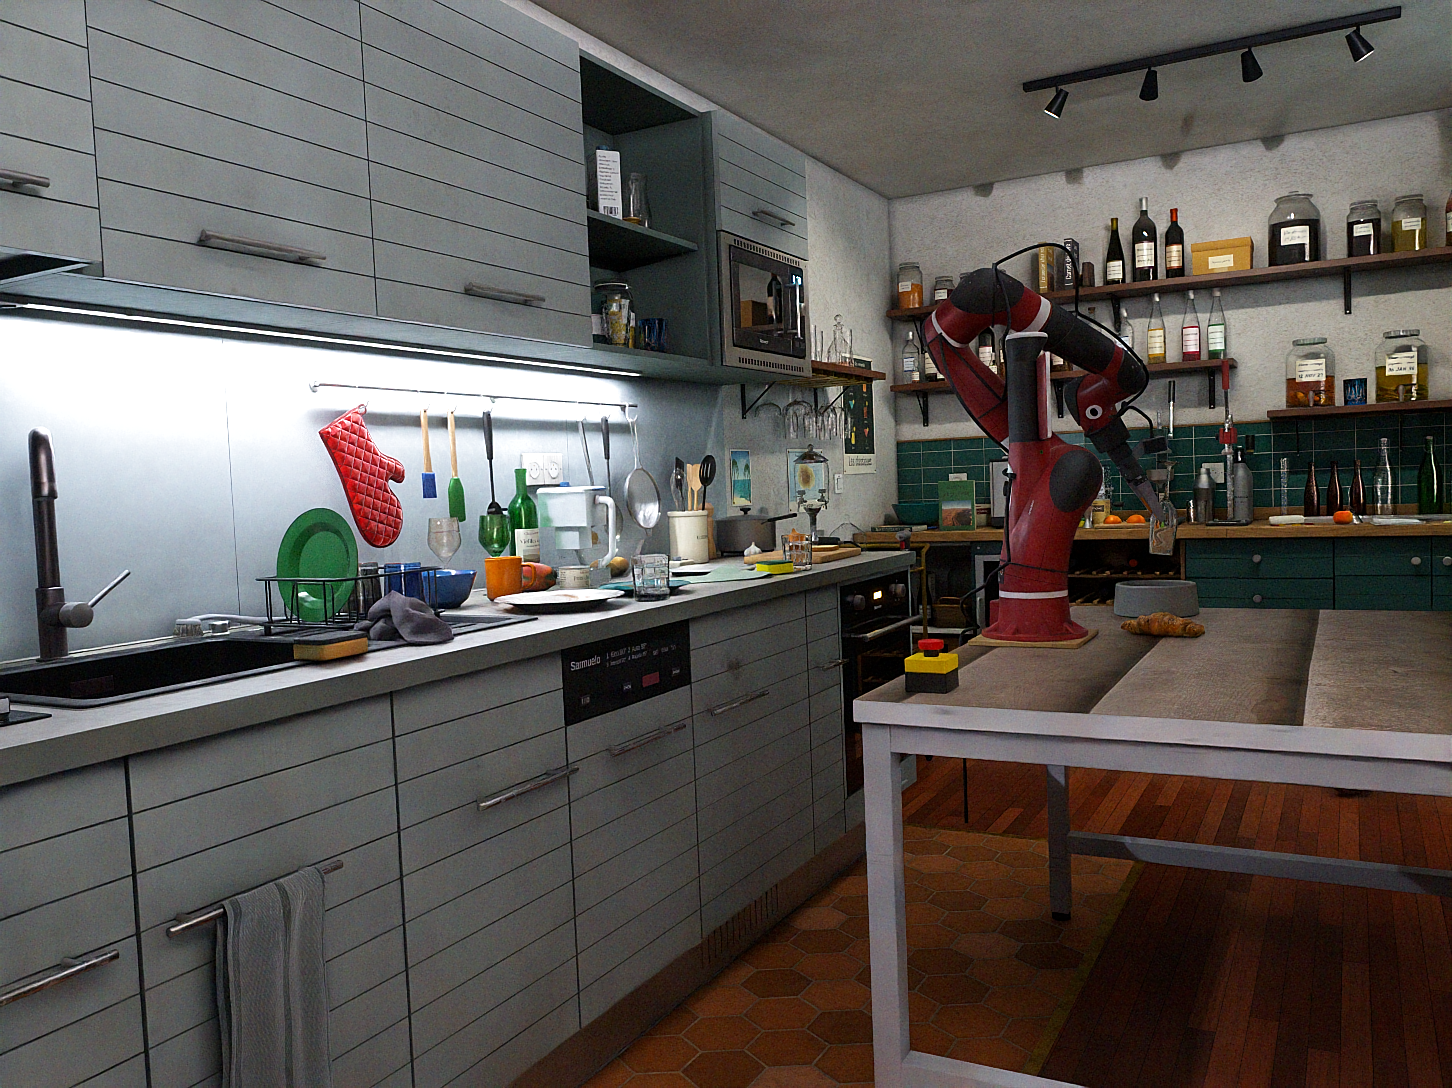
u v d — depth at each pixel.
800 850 2.939
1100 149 4.726
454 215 2.332
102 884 1.305
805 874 3.112
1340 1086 2.091
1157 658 2.059
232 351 2.235
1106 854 2.844
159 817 1.366
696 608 2.447
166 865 1.373
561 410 3.164
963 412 5.337
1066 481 2.247
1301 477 4.673
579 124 2.714
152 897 1.357
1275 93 4.097
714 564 3.451
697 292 3.293
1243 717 1.556
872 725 1.788
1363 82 4.017
